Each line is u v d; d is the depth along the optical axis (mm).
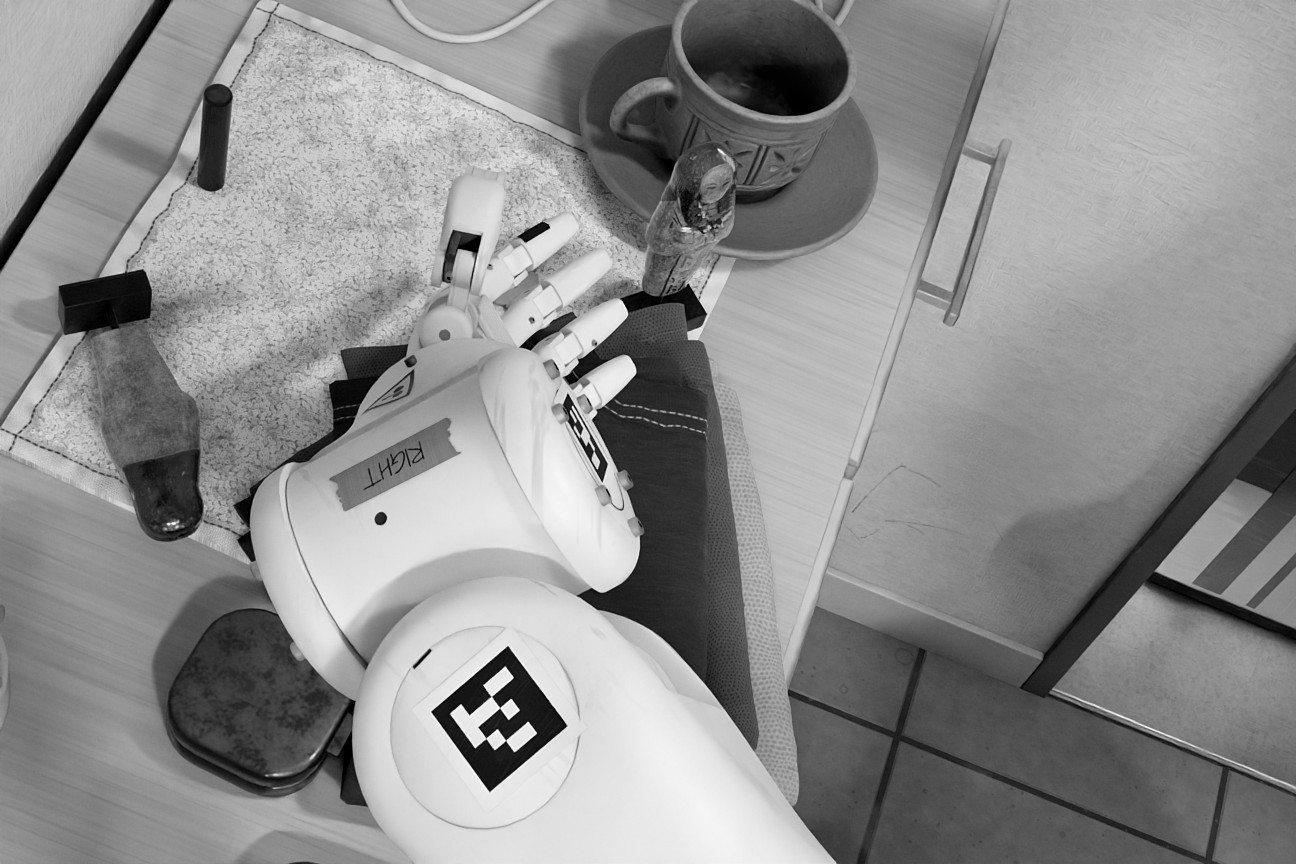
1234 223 1508
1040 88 1466
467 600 610
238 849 819
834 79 1000
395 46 1029
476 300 796
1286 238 1504
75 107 978
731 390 959
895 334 1045
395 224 973
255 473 895
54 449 881
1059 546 1864
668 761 593
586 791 591
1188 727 2059
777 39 1019
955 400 1752
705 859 588
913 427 1796
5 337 906
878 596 1994
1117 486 1775
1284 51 1379
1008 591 1939
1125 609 2110
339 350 934
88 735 829
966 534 1891
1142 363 1649
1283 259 1521
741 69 1034
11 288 918
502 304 962
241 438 902
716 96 953
